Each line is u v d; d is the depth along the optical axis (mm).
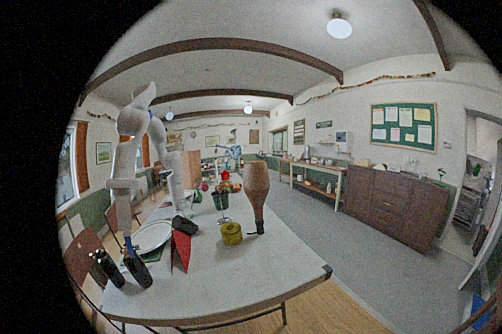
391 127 1654
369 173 1799
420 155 1378
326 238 1685
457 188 947
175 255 315
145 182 2882
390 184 1497
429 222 1106
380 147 1944
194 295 214
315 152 3456
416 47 523
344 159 2669
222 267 318
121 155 116
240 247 409
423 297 669
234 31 754
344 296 897
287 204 2721
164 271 243
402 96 1293
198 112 3959
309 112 3310
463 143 726
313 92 2970
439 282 730
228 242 405
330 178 3158
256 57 1573
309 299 893
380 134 1862
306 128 3573
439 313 437
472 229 1276
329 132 2885
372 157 2127
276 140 5959
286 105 4247
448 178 1056
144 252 248
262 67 1971
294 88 3175
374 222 1833
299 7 439
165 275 232
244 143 6552
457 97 529
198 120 4876
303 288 299
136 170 2393
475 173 1075
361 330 589
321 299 889
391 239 1584
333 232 1814
